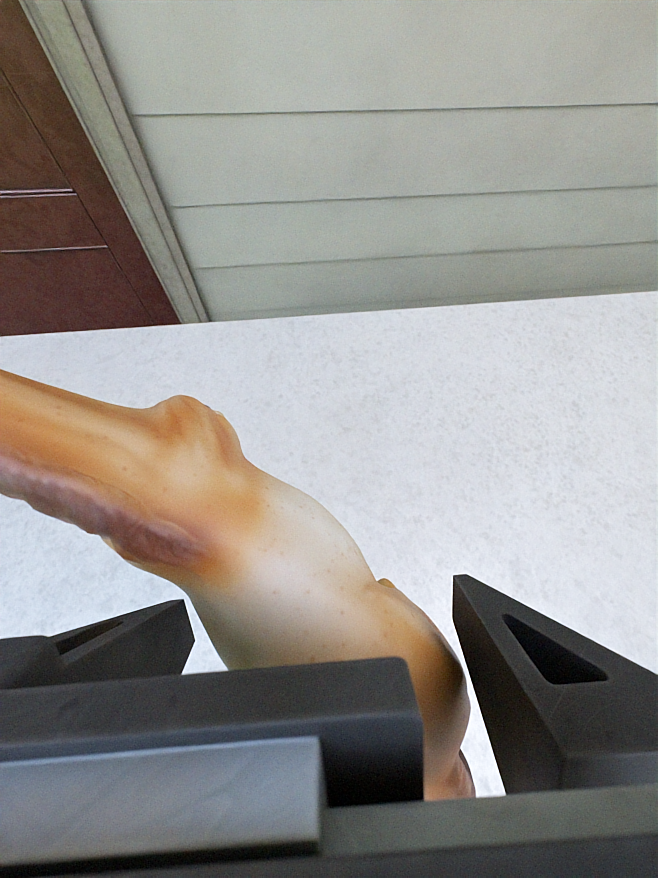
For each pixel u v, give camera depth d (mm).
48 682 51
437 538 297
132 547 67
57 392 72
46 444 60
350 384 368
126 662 69
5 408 58
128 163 480
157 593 271
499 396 367
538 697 59
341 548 88
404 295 784
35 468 57
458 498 314
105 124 442
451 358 388
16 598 267
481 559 290
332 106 464
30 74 473
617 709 56
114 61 403
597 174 593
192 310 726
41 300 804
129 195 520
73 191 606
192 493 74
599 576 287
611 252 752
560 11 414
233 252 637
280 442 334
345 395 361
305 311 793
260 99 449
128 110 442
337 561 83
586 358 394
